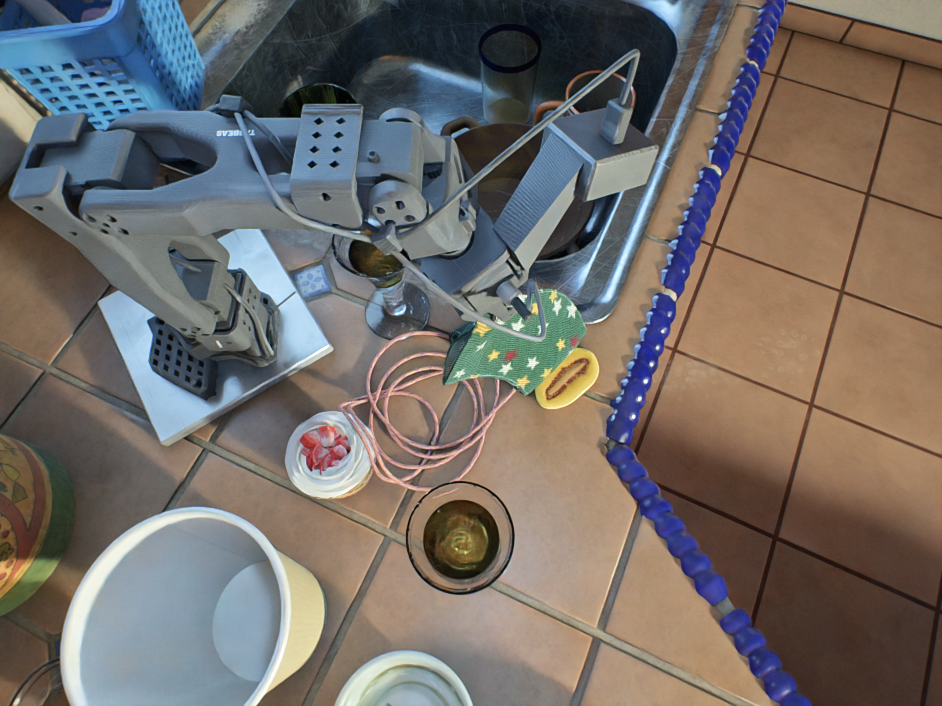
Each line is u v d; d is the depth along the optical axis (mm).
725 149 590
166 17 548
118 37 461
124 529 465
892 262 1578
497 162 268
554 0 711
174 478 479
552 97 824
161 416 487
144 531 322
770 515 1334
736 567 1294
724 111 611
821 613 1253
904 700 1187
